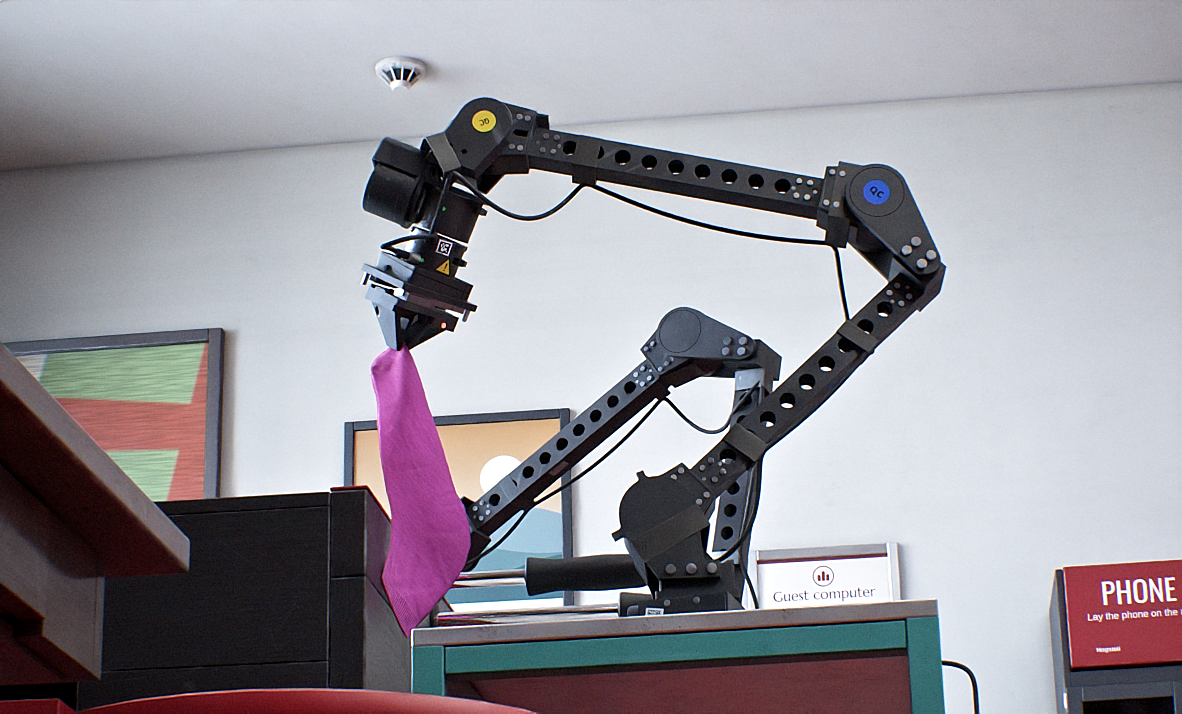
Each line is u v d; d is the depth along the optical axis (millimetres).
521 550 5587
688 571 2418
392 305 2581
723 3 5403
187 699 1273
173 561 1905
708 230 5800
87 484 1731
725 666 2324
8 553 1677
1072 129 5771
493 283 5822
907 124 5828
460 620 2721
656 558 2426
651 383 3109
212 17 5408
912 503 5517
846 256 5735
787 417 2498
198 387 5812
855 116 5851
